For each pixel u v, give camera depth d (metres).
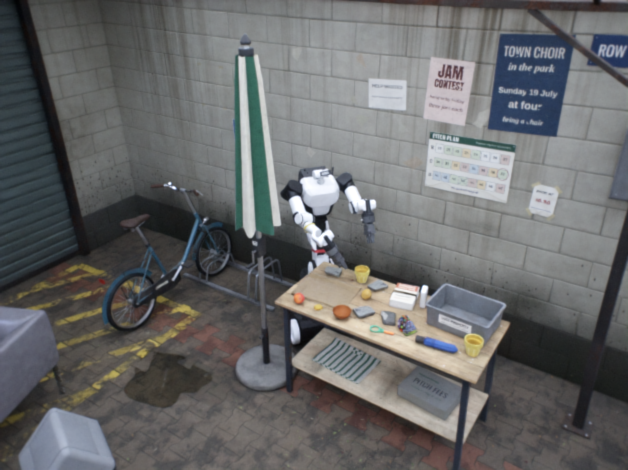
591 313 3.951
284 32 4.426
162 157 5.853
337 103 4.407
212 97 5.126
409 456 3.665
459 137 3.953
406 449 3.711
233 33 4.708
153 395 4.173
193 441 3.797
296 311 3.716
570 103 3.498
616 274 3.315
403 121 4.151
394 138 4.247
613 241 3.683
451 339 3.422
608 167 3.525
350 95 4.314
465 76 3.775
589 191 3.638
